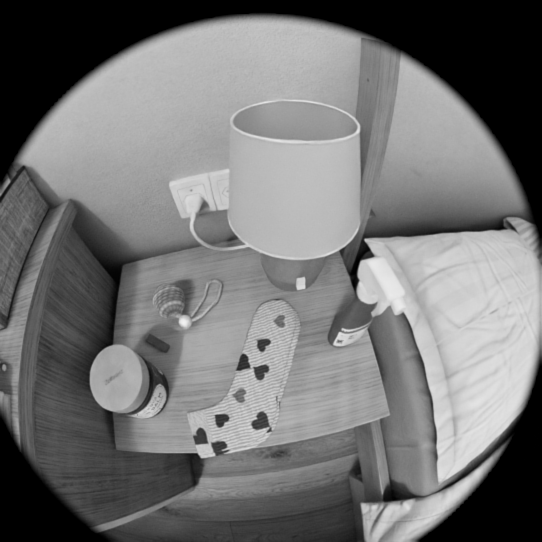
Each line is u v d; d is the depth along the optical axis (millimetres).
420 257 430
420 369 415
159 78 242
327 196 259
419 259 430
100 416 396
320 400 398
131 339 469
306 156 220
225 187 446
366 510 439
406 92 282
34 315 259
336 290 492
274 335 449
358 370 416
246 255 545
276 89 297
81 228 451
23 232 284
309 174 236
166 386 407
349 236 329
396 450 449
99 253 532
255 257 541
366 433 556
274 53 236
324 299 484
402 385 434
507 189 464
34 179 298
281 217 282
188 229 537
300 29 194
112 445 399
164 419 394
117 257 560
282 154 222
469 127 315
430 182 480
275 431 379
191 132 344
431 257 417
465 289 361
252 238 328
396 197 526
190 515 697
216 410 393
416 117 329
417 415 384
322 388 407
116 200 423
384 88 236
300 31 198
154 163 379
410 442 385
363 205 453
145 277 538
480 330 324
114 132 300
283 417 389
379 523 363
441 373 367
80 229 453
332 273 510
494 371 290
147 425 388
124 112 274
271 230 302
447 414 331
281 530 658
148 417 381
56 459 226
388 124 294
